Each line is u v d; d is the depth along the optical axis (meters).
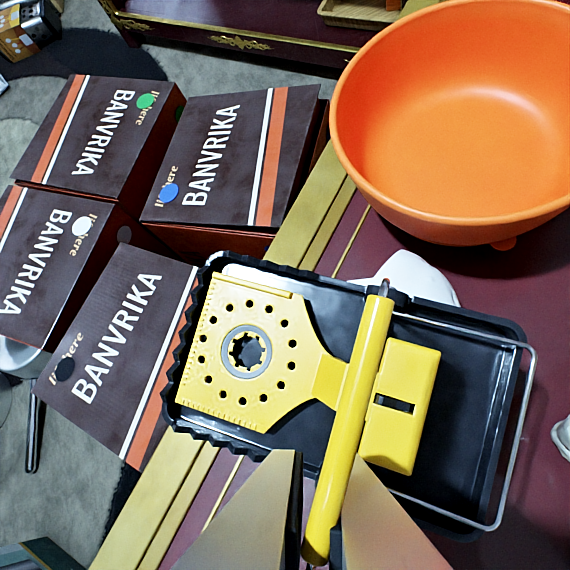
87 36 1.448
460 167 0.215
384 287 0.075
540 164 0.205
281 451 0.099
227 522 0.069
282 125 0.469
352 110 0.213
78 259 0.492
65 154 0.564
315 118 0.481
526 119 0.216
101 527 0.805
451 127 0.226
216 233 0.467
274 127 0.472
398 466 0.116
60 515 0.834
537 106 0.214
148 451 0.359
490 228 0.162
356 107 0.216
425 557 0.060
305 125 0.457
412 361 0.120
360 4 0.996
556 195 0.192
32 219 0.536
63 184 0.544
